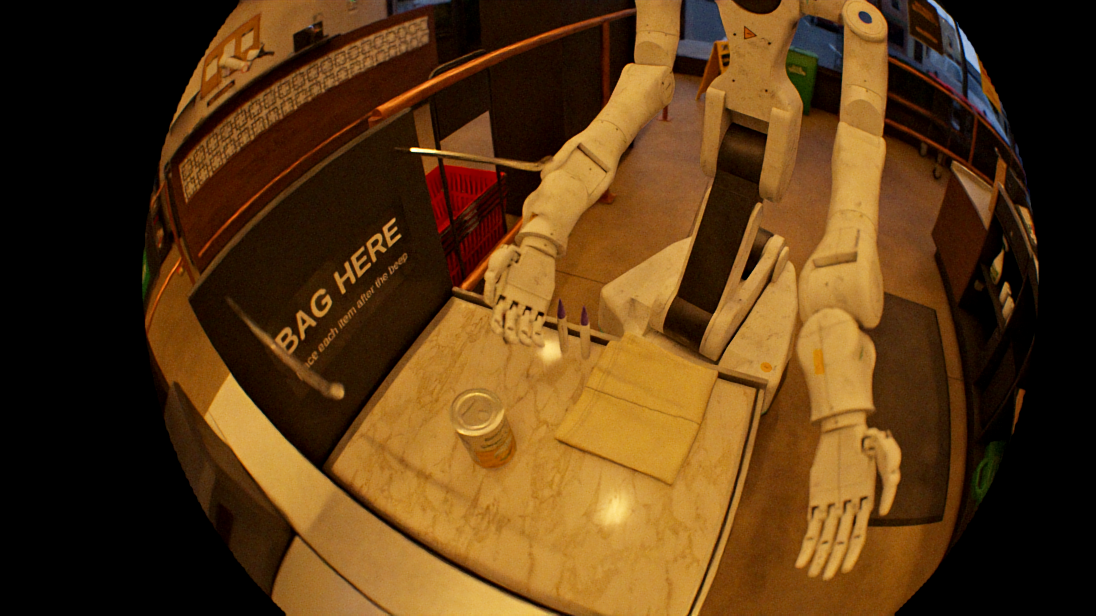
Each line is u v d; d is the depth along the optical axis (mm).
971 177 1511
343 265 563
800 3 560
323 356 552
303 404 516
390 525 523
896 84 3270
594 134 703
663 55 798
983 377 1034
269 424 339
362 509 291
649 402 653
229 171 1855
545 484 570
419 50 3310
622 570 468
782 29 625
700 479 568
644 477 576
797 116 787
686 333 1044
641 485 567
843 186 508
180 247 1438
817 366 392
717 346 1000
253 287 401
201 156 1513
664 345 1151
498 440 541
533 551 490
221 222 1900
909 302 1631
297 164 2445
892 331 1507
